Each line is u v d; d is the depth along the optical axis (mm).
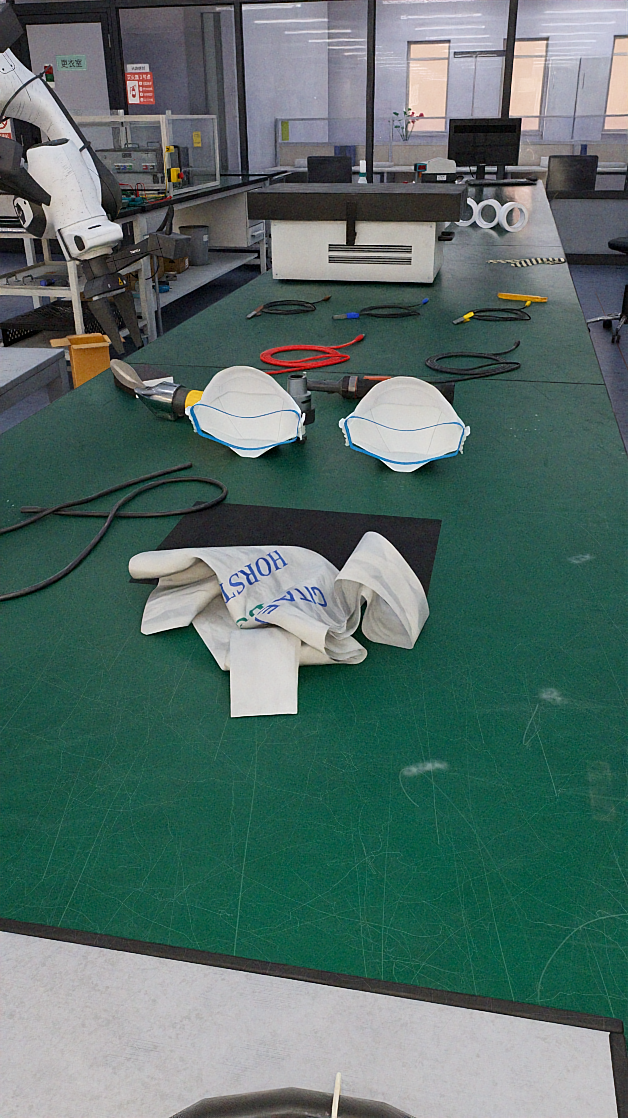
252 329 1908
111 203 1485
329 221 2349
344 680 715
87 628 792
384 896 516
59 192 1354
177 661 742
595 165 7645
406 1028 431
